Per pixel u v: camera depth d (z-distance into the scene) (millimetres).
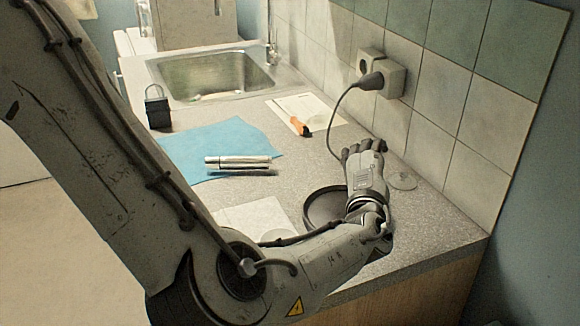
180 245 346
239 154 1117
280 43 1694
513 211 811
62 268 1961
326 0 1282
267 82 1569
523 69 719
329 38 1316
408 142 1061
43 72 333
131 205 341
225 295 340
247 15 2008
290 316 416
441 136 944
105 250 2056
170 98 1385
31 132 341
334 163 1088
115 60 2282
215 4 1431
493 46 765
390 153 1129
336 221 565
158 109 1199
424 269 838
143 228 341
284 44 1658
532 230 781
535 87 706
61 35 345
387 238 588
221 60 1758
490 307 927
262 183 1016
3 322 1724
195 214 352
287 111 1321
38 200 2362
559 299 759
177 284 343
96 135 340
